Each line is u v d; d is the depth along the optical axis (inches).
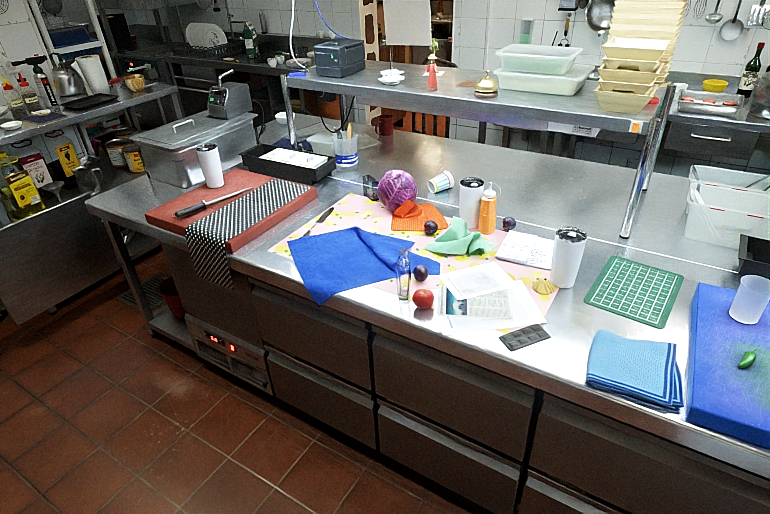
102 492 74.50
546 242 66.90
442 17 225.28
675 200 76.44
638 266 62.04
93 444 81.80
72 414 87.28
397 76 80.38
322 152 95.48
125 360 98.14
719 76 117.68
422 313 56.32
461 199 69.75
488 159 93.24
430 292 56.02
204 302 81.84
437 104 73.48
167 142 84.66
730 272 60.34
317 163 86.93
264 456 78.51
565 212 74.73
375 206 78.99
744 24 111.23
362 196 82.23
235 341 82.04
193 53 183.44
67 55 183.06
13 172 112.19
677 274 60.29
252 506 71.65
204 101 202.27
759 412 40.84
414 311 56.68
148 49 200.99
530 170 88.20
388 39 58.86
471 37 144.27
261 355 79.24
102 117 131.93
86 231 105.23
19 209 101.24
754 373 44.35
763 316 50.60
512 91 73.04
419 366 58.75
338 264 65.29
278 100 167.82
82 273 106.91
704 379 44.01
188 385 91.85
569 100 68.07
